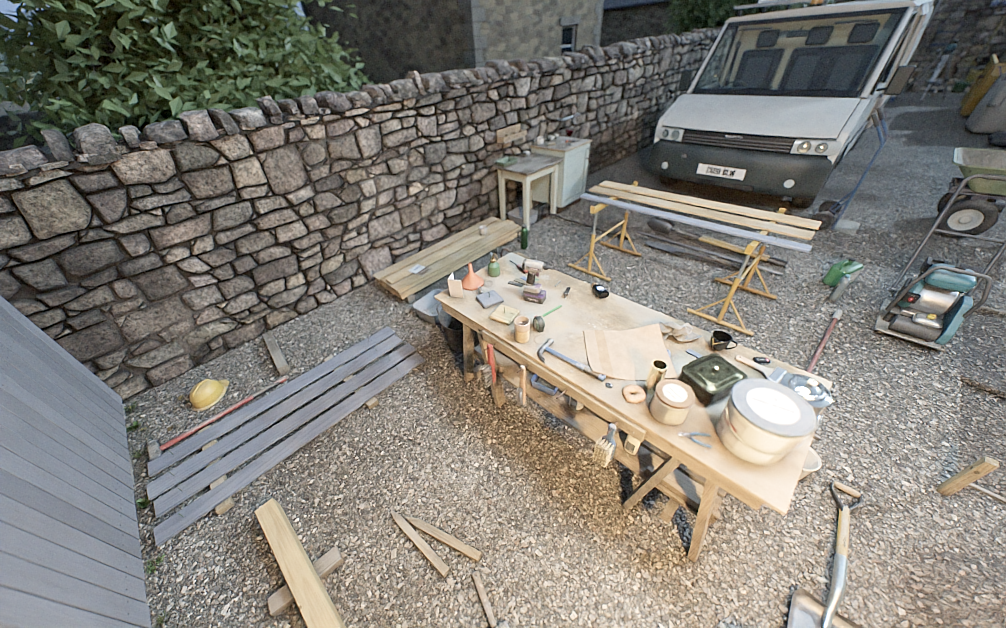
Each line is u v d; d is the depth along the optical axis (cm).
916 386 226.8
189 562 181.0
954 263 325.3
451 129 379.4
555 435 220.7
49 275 220.3
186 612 164.6
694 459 122.6
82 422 204.1
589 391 147.5
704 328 285.5
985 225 340.6
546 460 208.5
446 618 154.7
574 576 162.7
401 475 208.7
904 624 141.6
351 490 203.7
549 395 209.8
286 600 161.2
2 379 167.2
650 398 142.3
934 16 1186.4
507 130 425.0
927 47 1201.5
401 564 172.2
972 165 326.4
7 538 122.8
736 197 481.4
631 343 166.6
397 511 192.4
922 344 250.0
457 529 182.7
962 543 161.1
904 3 363.0
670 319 178.7
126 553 171.2
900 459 192.1
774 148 384.7
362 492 202.3
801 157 374.0
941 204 385.5
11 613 109.5
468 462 211.7
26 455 152.4
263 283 310.5
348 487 204.7
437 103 362.1
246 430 235.0
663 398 128.0
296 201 300.1
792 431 105.6
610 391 146.6
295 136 281.5
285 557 166.2
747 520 175.6
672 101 714.3
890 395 223.4
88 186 216.2
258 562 178.6
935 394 221.8
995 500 173.6
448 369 272.0
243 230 282.4
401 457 217.0
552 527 179.9
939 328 246.3
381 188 352.1
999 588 138.5
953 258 331.3
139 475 222.6
